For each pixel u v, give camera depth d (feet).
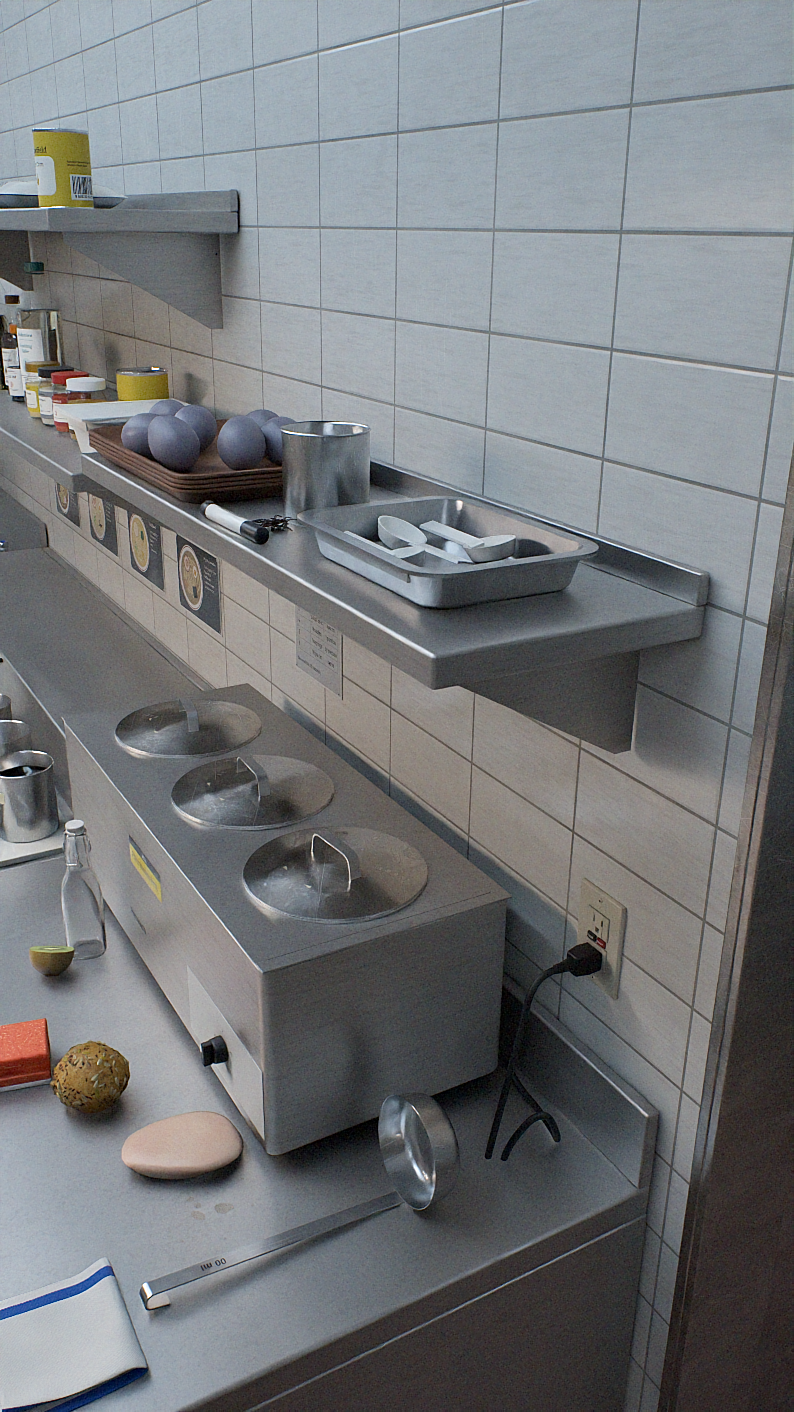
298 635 5.914
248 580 6.389
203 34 5.637
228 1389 3.357
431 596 3.226
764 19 2.837
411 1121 4.138
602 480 3.665
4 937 5.454
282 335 5.473
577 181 3.519
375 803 4.904
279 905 4.115
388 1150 4.115
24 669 7.413
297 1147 4.131
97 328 7.953
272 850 4.470
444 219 4.159
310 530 4.105
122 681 7.243
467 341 4.171
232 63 5.418
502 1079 4.591
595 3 3.321
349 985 3.990
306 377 5.333
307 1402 3.548
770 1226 4.061
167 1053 4.706
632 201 3.334
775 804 3.270
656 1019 3.919
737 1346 4.237
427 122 4.144
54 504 9.886
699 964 3.676
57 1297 3.599
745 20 2.885
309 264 5.111
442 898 4.215
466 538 3.782
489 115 3.831
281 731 5.590
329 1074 4.084
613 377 3.536
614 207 3.402
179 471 4.728
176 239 5.769
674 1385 4.149
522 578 3.326
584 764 4.014
